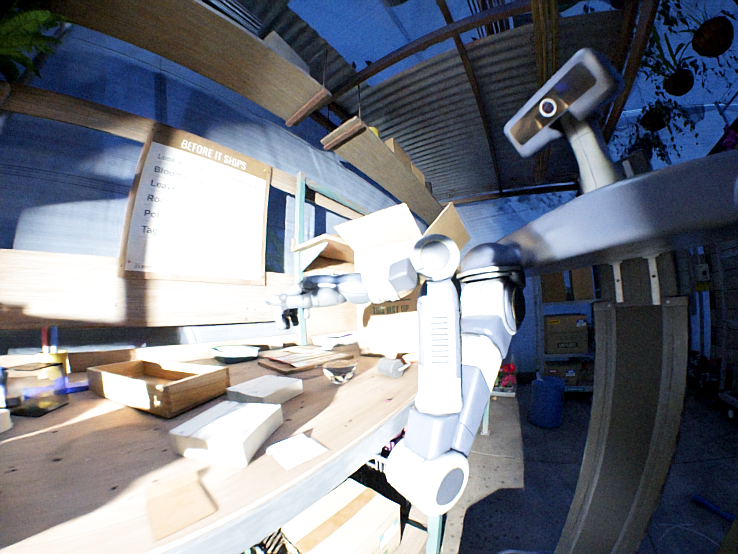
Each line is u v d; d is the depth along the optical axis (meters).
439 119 1.471
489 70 0.944
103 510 0.066
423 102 1.309
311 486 0.161
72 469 0.082
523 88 1.011
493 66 0.913
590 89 0.139
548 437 1.242
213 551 0.083
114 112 0.391
